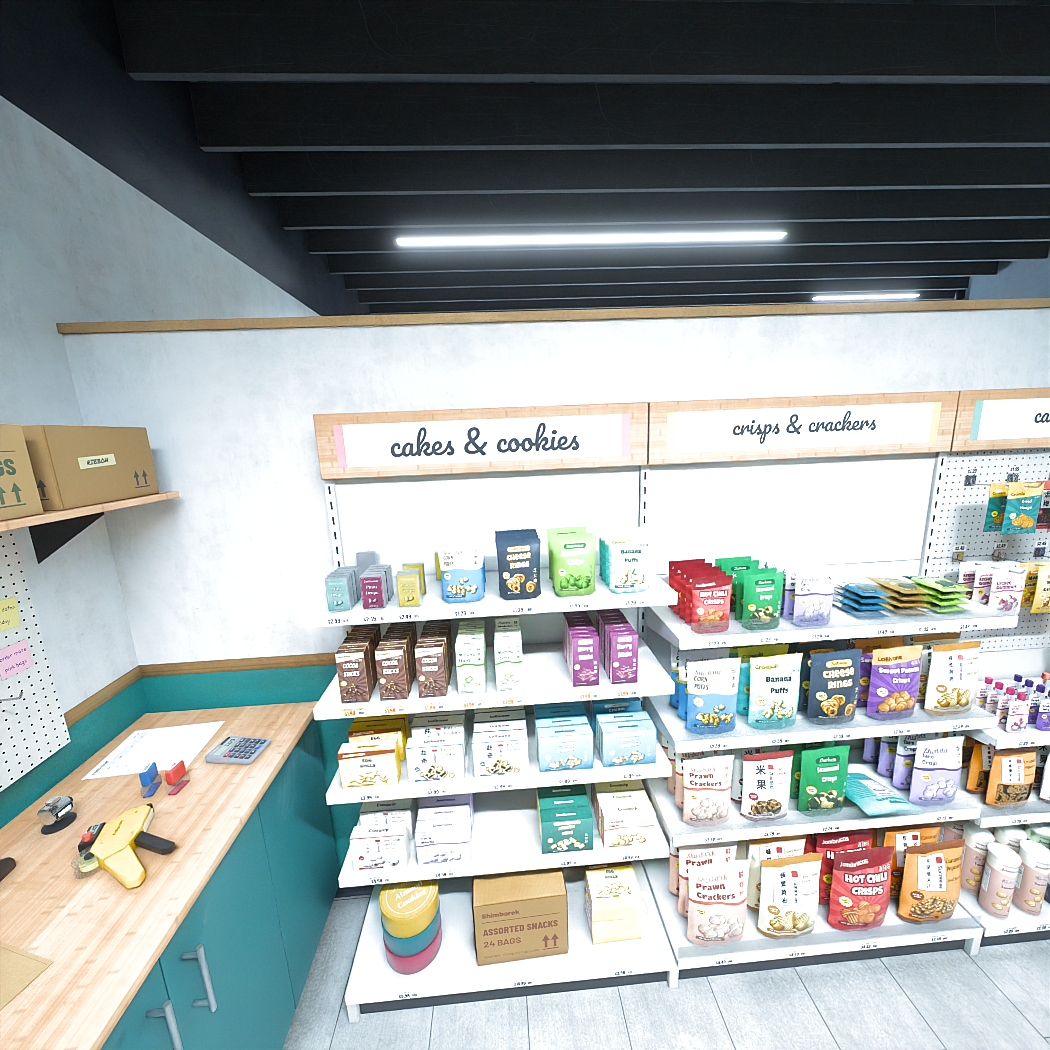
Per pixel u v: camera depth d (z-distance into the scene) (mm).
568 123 2118
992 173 2665
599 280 4170
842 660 1364
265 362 1403
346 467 1389
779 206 3006
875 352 1517
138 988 788
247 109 2027
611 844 1419
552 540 1226
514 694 1272
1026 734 1430
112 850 995
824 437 1465
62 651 1303
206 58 1647
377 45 1672
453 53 1692
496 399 1469
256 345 1392
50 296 1322
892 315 1496
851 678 1363
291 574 1542
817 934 1476
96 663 1410
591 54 1721
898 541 1595
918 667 1379
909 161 2623
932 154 2624
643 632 1591
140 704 1570
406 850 1386
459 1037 1364
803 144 2206
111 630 1470
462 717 1439
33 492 989
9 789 1147
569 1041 1345
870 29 1763
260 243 2578
